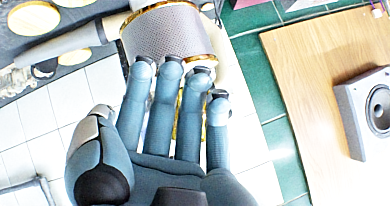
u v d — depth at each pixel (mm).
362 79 504
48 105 571
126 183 60
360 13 587
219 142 120
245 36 594
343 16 585
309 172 561
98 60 584
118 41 435
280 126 585
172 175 97
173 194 58
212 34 387
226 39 589
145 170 94
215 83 374
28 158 562
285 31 577
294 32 578
